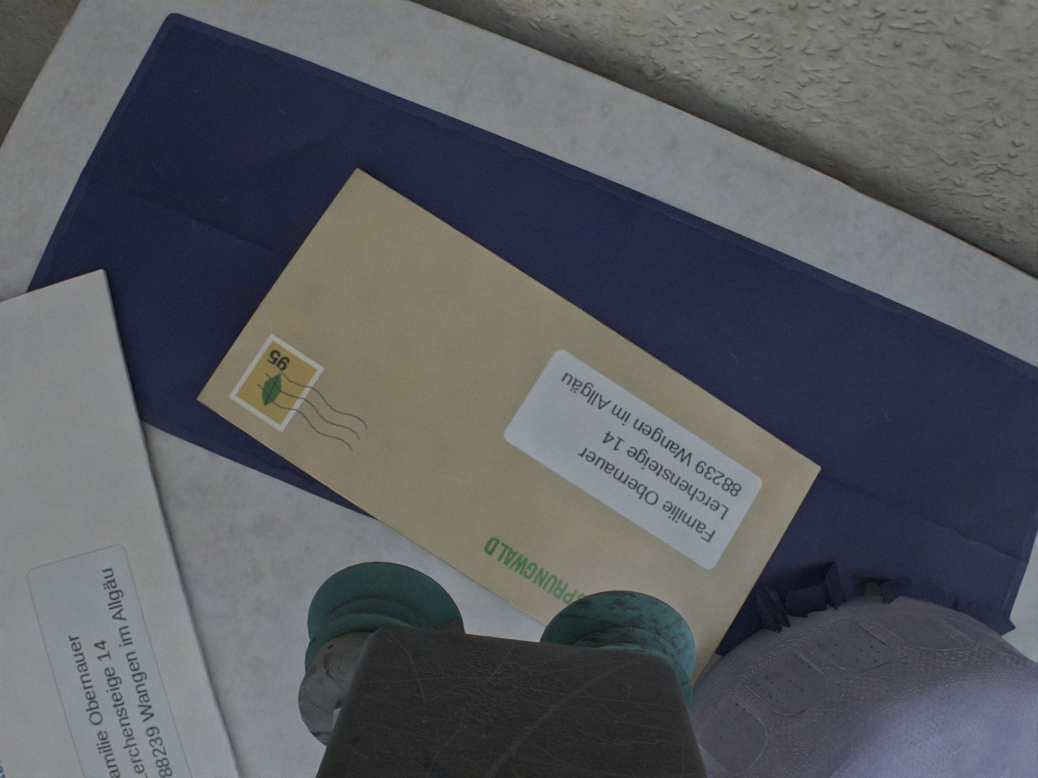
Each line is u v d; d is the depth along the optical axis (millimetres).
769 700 236
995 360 286
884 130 272
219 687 256
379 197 272
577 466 267
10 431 255
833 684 224
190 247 269
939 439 281
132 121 272
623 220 280
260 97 276
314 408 263
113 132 271
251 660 258
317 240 269
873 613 258
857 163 300
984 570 278
